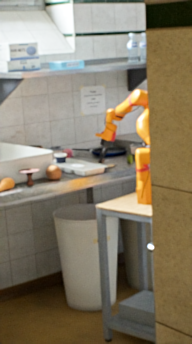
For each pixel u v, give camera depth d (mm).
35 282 4507
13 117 4178
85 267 4029
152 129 755
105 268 3578
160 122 742
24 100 4207
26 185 3490
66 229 3987
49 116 4350
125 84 4713
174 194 750
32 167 3575
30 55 4008
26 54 3987
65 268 4114
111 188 4800
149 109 752
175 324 795
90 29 4436
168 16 700
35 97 4255
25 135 4257
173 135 731
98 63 4523
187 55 690
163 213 771
